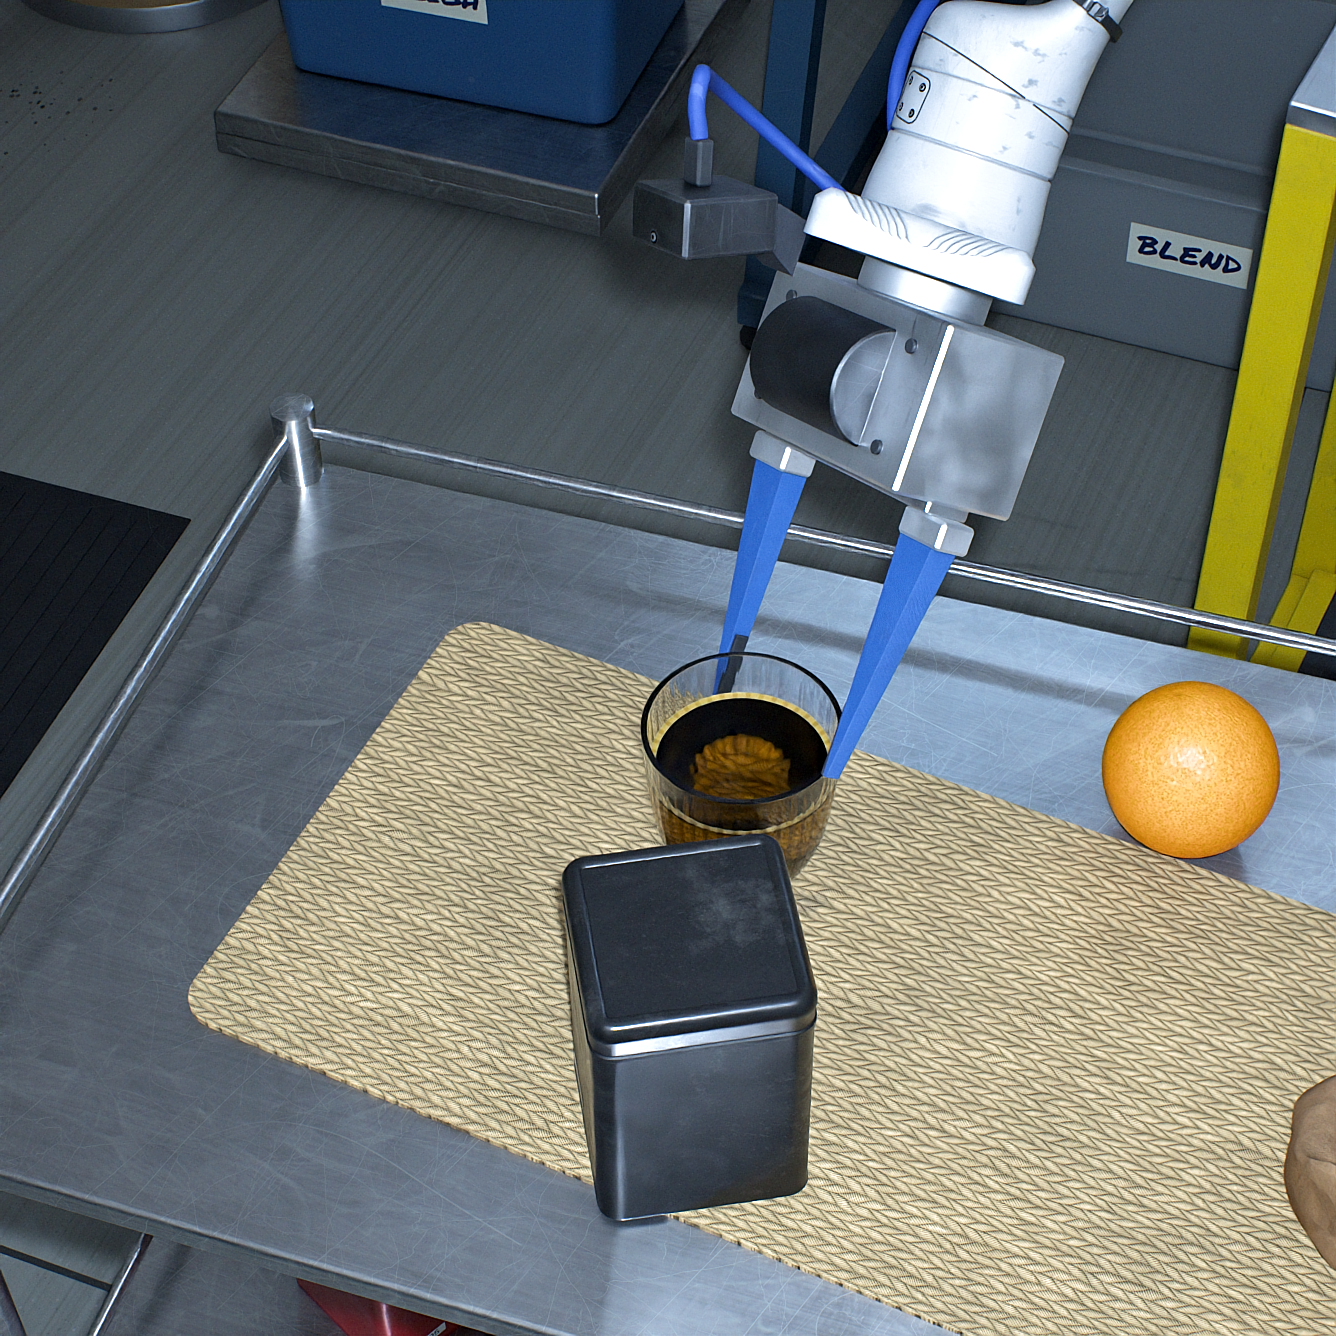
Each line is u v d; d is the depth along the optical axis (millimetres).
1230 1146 1072
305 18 2819
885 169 1066
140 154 2916
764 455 1151
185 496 2540
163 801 1207
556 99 2790
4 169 2902
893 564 1072
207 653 1270
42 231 2825
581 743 1224
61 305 2739
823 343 1058
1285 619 2221
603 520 2509
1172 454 2562
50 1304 1949
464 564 1309
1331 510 2191
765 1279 1037
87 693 2367
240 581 1303
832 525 2501
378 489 1347
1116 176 2504
